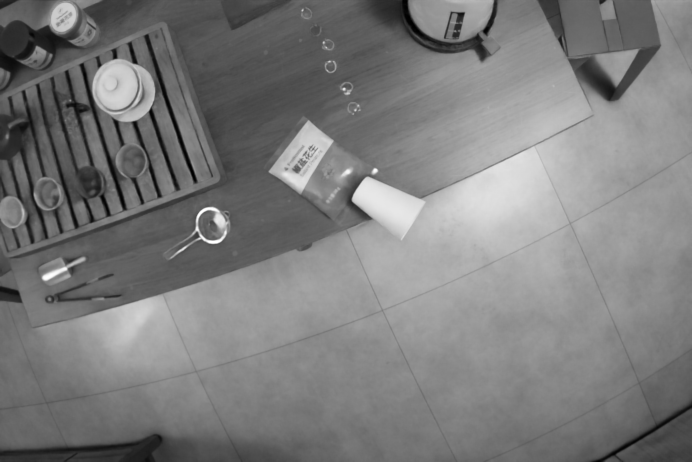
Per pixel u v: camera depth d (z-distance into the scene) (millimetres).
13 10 1885
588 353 1483
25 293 946
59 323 1511
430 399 1451
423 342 1517
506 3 1150
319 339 1523
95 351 1485
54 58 1119
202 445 1386
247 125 1074
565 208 1646
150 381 1459
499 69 1105
